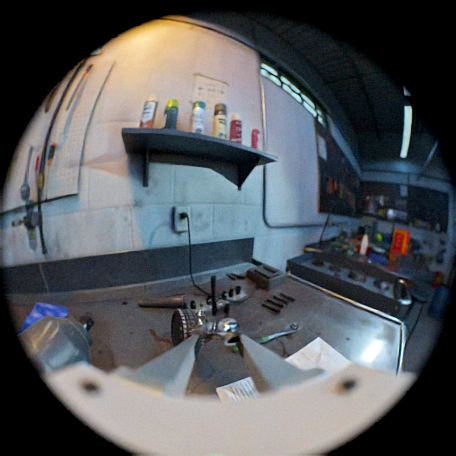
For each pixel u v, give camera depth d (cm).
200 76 48.4
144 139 37.7
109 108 32.8
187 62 40.6
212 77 52.0
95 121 31.6
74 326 5.6
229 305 43.4
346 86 113.7
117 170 45.5
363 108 148.1
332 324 33.4
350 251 95.9
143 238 58.5
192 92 50.7
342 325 31.8
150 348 26.3
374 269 68.9
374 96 94.2
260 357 6.7
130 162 47.8
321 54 66.7
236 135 59.4
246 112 70.4
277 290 56.5
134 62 25.9
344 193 174.6
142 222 57.0
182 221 64.1
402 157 154.3
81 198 38.8
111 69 21.2
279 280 59.4
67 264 37.1
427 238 134.7
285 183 100.3
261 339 30.5
